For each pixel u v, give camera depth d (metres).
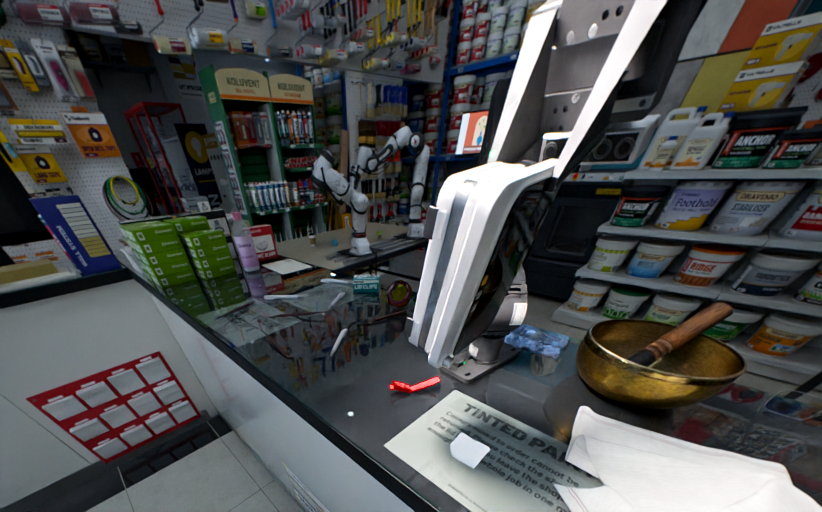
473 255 0.203
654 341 0.467
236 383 0.981
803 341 1.928
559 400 0.493
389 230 3.128
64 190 2.014
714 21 2.107
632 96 0.206
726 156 1.842
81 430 1.483
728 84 2.191
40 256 2.043
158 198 5.168
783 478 0.338
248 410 1.086
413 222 2.587
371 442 0.440
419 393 0.525
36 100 1.768
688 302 2.219
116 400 1.547
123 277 1.297
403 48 2.961
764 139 1.716
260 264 1.264
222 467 1.692
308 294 0.945
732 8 2.039
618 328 0.513
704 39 2.169
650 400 0.412
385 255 2.375
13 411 1.288
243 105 2.615
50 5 1.590
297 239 2.989
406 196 5.298
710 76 2.226
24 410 1.312
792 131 1.594
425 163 2.294
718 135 1.773
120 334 1.418
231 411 1.465
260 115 2.624
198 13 2.030
